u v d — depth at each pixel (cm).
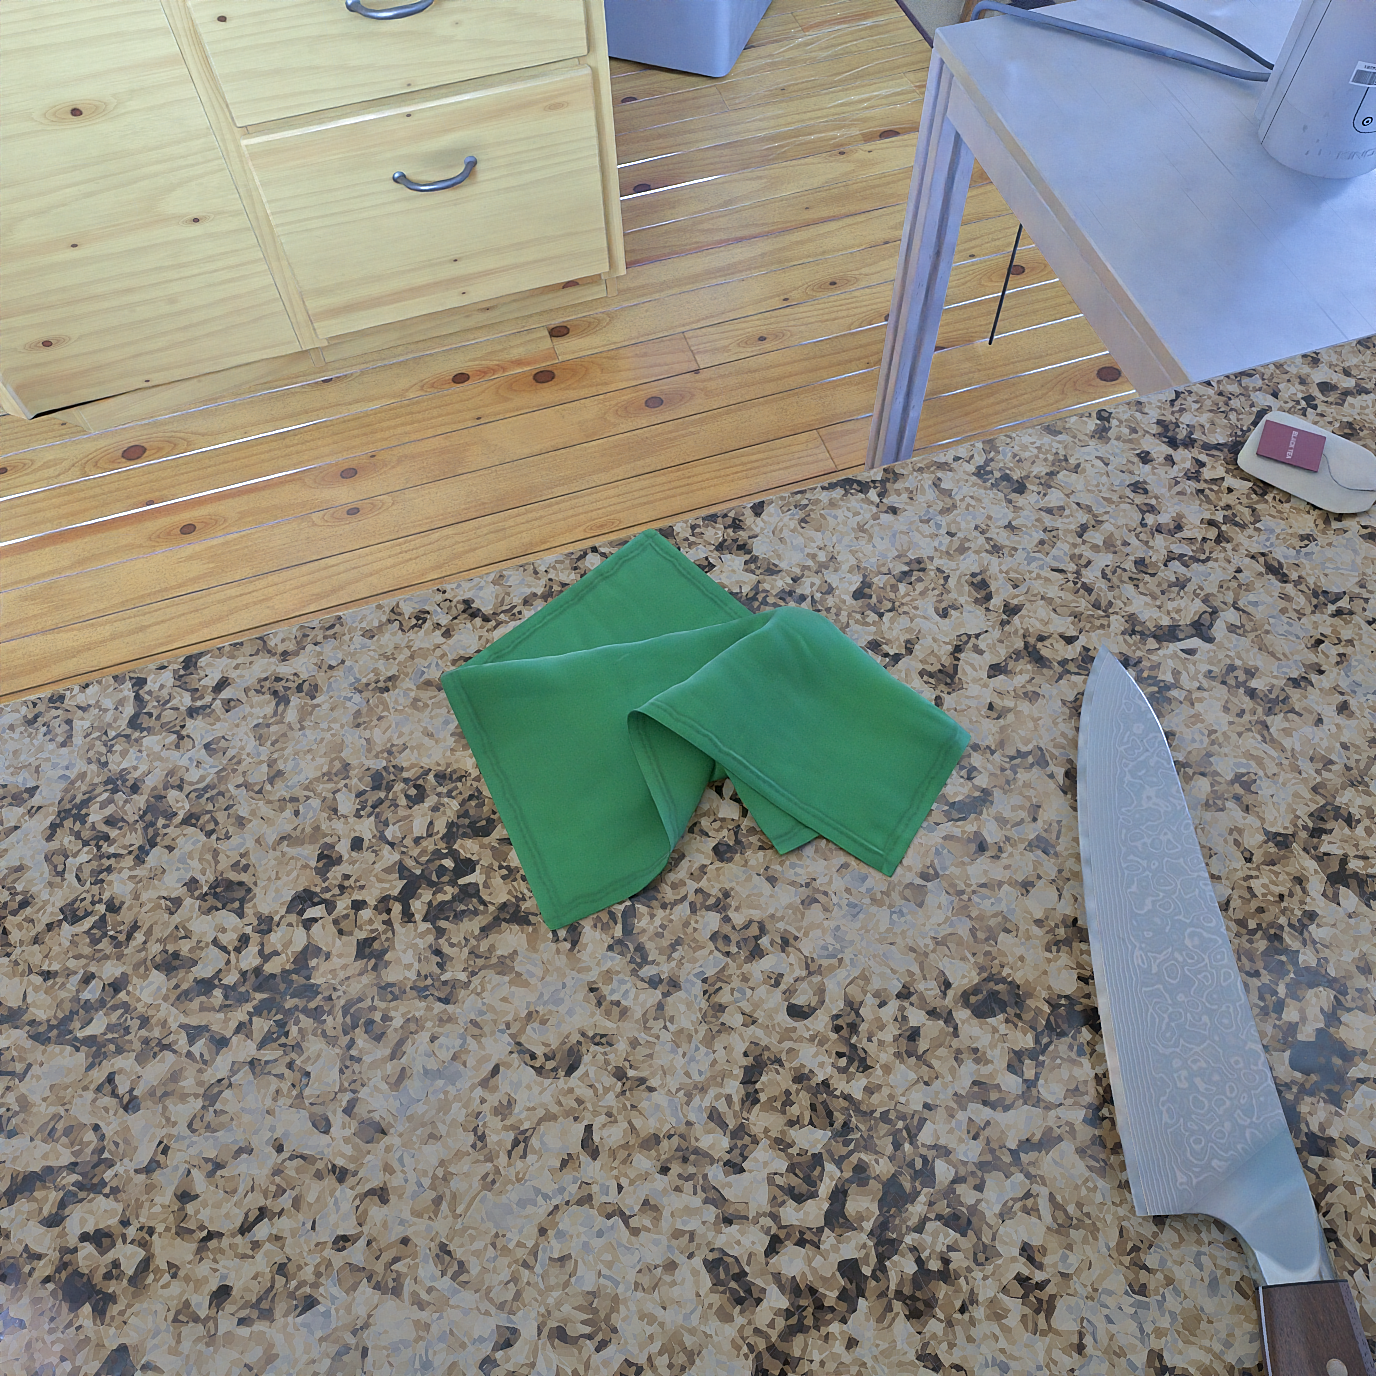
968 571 48.2
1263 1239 33.9
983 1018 38.8
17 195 140.2
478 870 41.9
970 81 92.1
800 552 48.9
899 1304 34.5
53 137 136.0
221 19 129.3
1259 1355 33.6
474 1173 36.7
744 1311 34.5
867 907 40.9
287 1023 39.2
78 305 154.4
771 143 210.7
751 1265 35.1
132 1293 35.1
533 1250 35.5
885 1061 38.1
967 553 48.7
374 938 40.7
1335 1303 32.4
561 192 160.8
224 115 140.0
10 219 142.3
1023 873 41.4
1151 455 51.2
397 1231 35.8
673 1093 37.8
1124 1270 34.8
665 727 43.7
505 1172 36.6
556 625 47.2
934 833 42.2
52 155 137.6
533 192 159.4
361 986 39.8
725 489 169.1
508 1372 33.8
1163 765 42.2
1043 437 51.9
